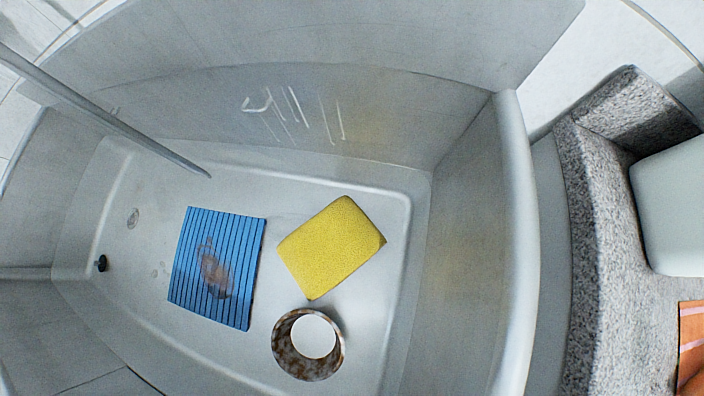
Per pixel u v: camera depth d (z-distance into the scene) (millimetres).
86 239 385
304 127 270
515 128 116
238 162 475
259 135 312
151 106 240
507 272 99
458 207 202
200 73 172
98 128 352
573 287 114
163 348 316
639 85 70
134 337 295
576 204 127
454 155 237
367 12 99
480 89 146
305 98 207
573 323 104
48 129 232
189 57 139
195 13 96
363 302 395
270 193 471
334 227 387
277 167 462
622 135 114
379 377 341
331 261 375
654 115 80
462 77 132
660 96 66
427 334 201
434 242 259
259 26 113
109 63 129
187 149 435
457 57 117
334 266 372
